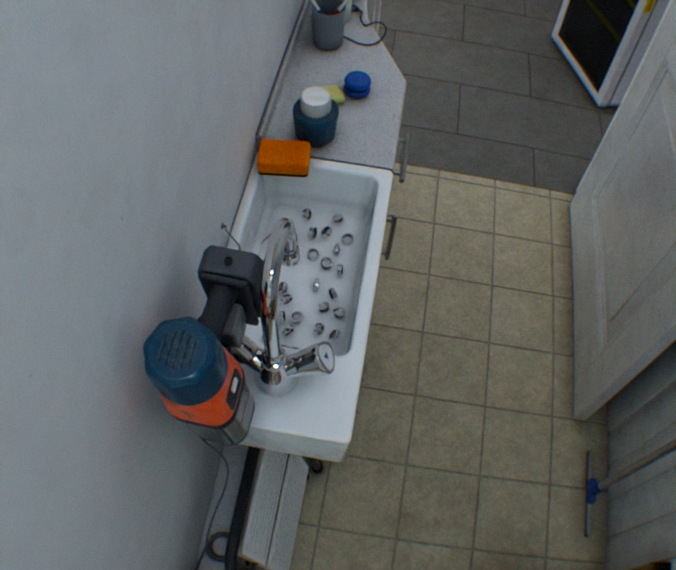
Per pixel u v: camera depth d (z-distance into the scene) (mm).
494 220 2127
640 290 1458
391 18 2686
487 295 1972
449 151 2277
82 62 454
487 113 2392
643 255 1459
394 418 1759
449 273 2009
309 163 1145
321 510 1623
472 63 2547
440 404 1784
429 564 1555
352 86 1208
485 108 2407
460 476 1678
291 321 1099
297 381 930
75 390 547
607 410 1785
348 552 1567
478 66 2539
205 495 1192
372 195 1171
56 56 414
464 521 1615
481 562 1559
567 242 2092
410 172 2218
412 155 2259
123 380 669
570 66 2582
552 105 2440
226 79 870
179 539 1023
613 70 2271
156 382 626
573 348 1887
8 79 362
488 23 2707
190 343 623
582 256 1938
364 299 1005
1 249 394
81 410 566
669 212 1338
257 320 858
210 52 772
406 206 2139
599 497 1650
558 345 1891
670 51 1399
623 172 1672
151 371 613
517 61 2573
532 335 1906
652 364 1539
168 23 611
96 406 601
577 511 1630
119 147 559
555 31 2617
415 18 2694
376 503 1636
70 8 416
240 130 1011
